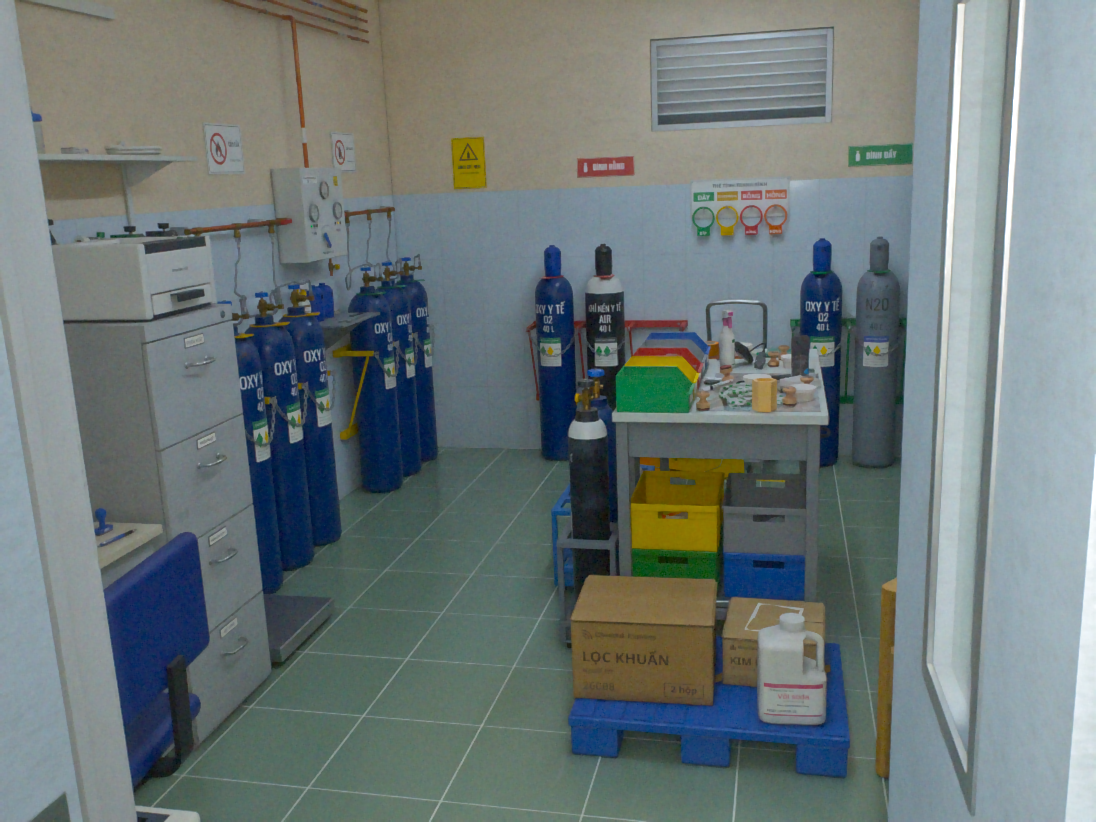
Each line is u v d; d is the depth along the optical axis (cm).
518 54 589.9
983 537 67.5
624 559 352.2
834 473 567.4
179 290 302.5
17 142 134.1
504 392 639.4
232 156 443.9
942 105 84.0
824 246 557.4
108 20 362.9
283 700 341.9
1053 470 53.1
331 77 540.2
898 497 522.4
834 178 567.9
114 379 288.9
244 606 337.8
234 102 445.8
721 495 376.0
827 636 372.1
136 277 285.5
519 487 564.8
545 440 614.1
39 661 132.5
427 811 278.7
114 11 366.1
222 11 435.7
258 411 415.1
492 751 306.4
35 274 137.6
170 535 297.2
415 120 612.0
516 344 630.4
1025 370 58.6
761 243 584.5
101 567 266.7
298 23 503.2
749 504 386.1
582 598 318.0
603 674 305.9
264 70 471.0
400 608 411.4
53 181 336.5
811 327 563.8
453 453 640.2
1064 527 51.3
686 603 311.1
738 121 574.7
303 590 433.7
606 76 582.0
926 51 91.7
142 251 284.8
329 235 505.2
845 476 560.8
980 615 68.3
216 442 319.9
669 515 376.8
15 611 128.3
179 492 300.7
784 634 287.2
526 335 627.7
